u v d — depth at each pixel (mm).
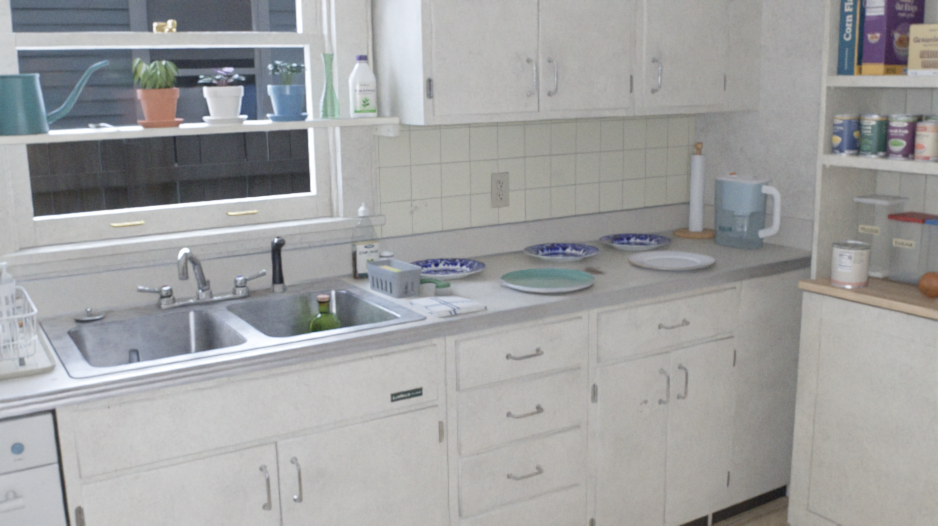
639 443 2678
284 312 2488
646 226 3353
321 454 2124
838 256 2591
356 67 2559
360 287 2592
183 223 2513
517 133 2998
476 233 2961
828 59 2568
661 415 2708
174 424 1924
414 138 2799
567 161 3126
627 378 2607
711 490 2889
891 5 2439
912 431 2445
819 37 2904
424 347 2231
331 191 2722
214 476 1991
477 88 2521
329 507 2158
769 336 2933
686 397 2705
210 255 2528
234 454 2008
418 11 2415
